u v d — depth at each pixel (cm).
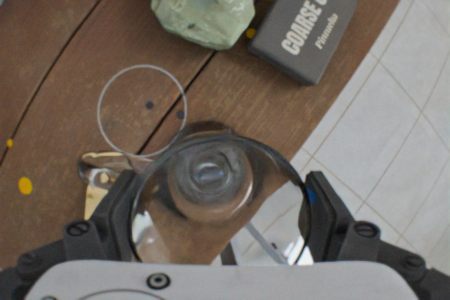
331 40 23.4
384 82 112.0
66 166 25.1
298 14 22.9
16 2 22.1
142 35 24.3
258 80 25.8
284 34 23.0
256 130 26.4
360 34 26.1
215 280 6.4
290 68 23.6
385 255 8.6
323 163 113.8
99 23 23.7
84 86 24.3
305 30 23.1
